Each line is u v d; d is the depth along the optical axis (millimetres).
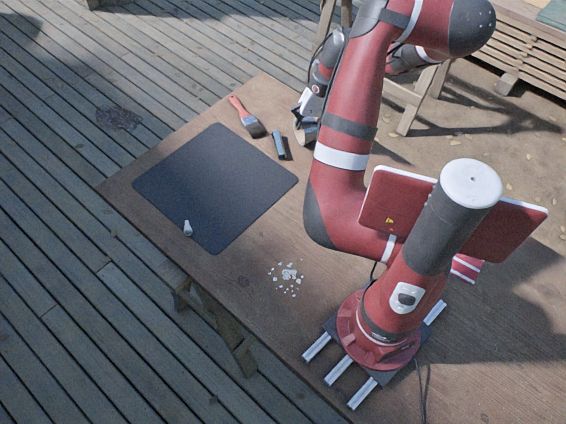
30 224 2138
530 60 2638
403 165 1420
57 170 2330
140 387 1735
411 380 1042
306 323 1112
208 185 1344
